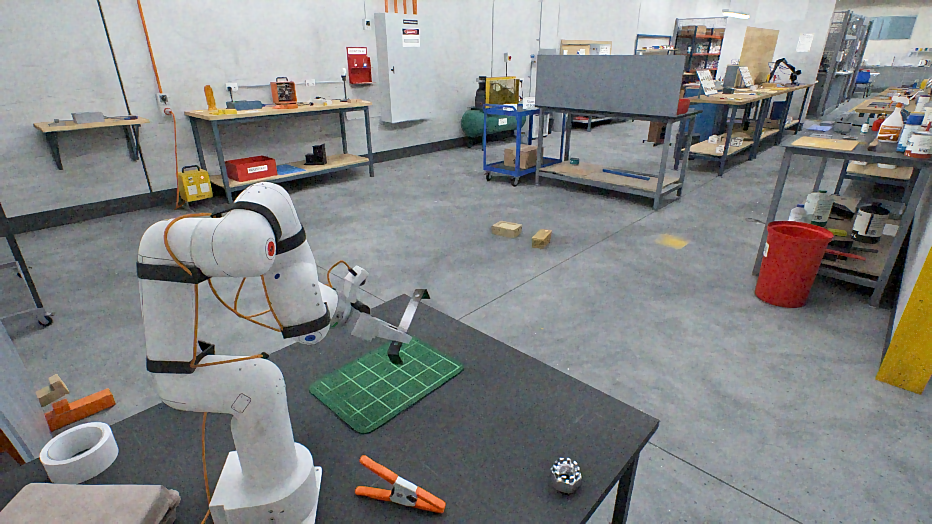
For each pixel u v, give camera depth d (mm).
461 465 847
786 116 7555
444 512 761
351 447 887
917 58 16487
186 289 661
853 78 13522
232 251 600
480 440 902
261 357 679
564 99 4789
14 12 3619
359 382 1056
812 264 2673
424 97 6505
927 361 2040
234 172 4705
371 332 899
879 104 4999
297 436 912
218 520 700
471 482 814
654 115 4226
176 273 609
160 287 623
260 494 703
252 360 666
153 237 609
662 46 11575
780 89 6937
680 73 3979
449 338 1224
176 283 636
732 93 6287
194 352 634
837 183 4970
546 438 906
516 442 897
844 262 2919
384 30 5800
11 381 1338
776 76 8010
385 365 1113
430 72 6463
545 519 749
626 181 4755
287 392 1031
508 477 823
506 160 5587
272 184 692
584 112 4723
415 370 1096
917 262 2307
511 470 837
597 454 870
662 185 4439
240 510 686
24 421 1280
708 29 11718
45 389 1875
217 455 870
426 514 758
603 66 4414
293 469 732
